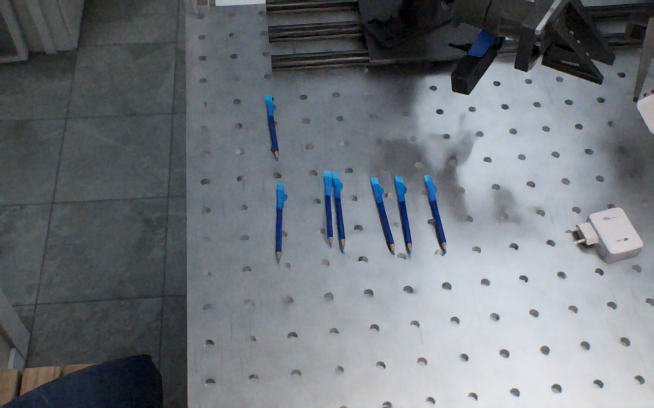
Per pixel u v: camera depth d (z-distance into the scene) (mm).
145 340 1803
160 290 1882
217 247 1030
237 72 1226
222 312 972
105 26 2443
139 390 1251
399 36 1229
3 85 2282
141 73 2322
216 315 970
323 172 1103
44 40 2321
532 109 1190
